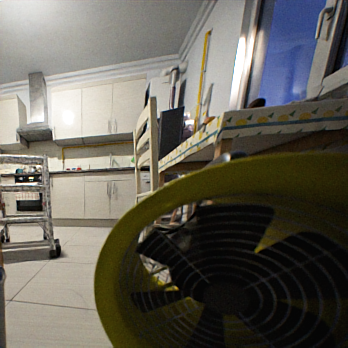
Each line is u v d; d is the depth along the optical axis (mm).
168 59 2411
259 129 630
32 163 1360
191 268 266
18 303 617
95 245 1476
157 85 2315
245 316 243
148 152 970
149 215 228
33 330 483
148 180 2305
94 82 2410
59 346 427
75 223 2708
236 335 337
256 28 1325
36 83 2673
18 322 517
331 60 859
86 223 2672
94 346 426
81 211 2585
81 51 2298
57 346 427
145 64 2494
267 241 394
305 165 152
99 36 2096
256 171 168
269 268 235
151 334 328
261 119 626
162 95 2326
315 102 592
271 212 208
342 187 148
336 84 766
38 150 3093
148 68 2524
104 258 265
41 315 548
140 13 1849
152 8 1803
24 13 1834
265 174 166
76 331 477
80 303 612
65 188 2564
